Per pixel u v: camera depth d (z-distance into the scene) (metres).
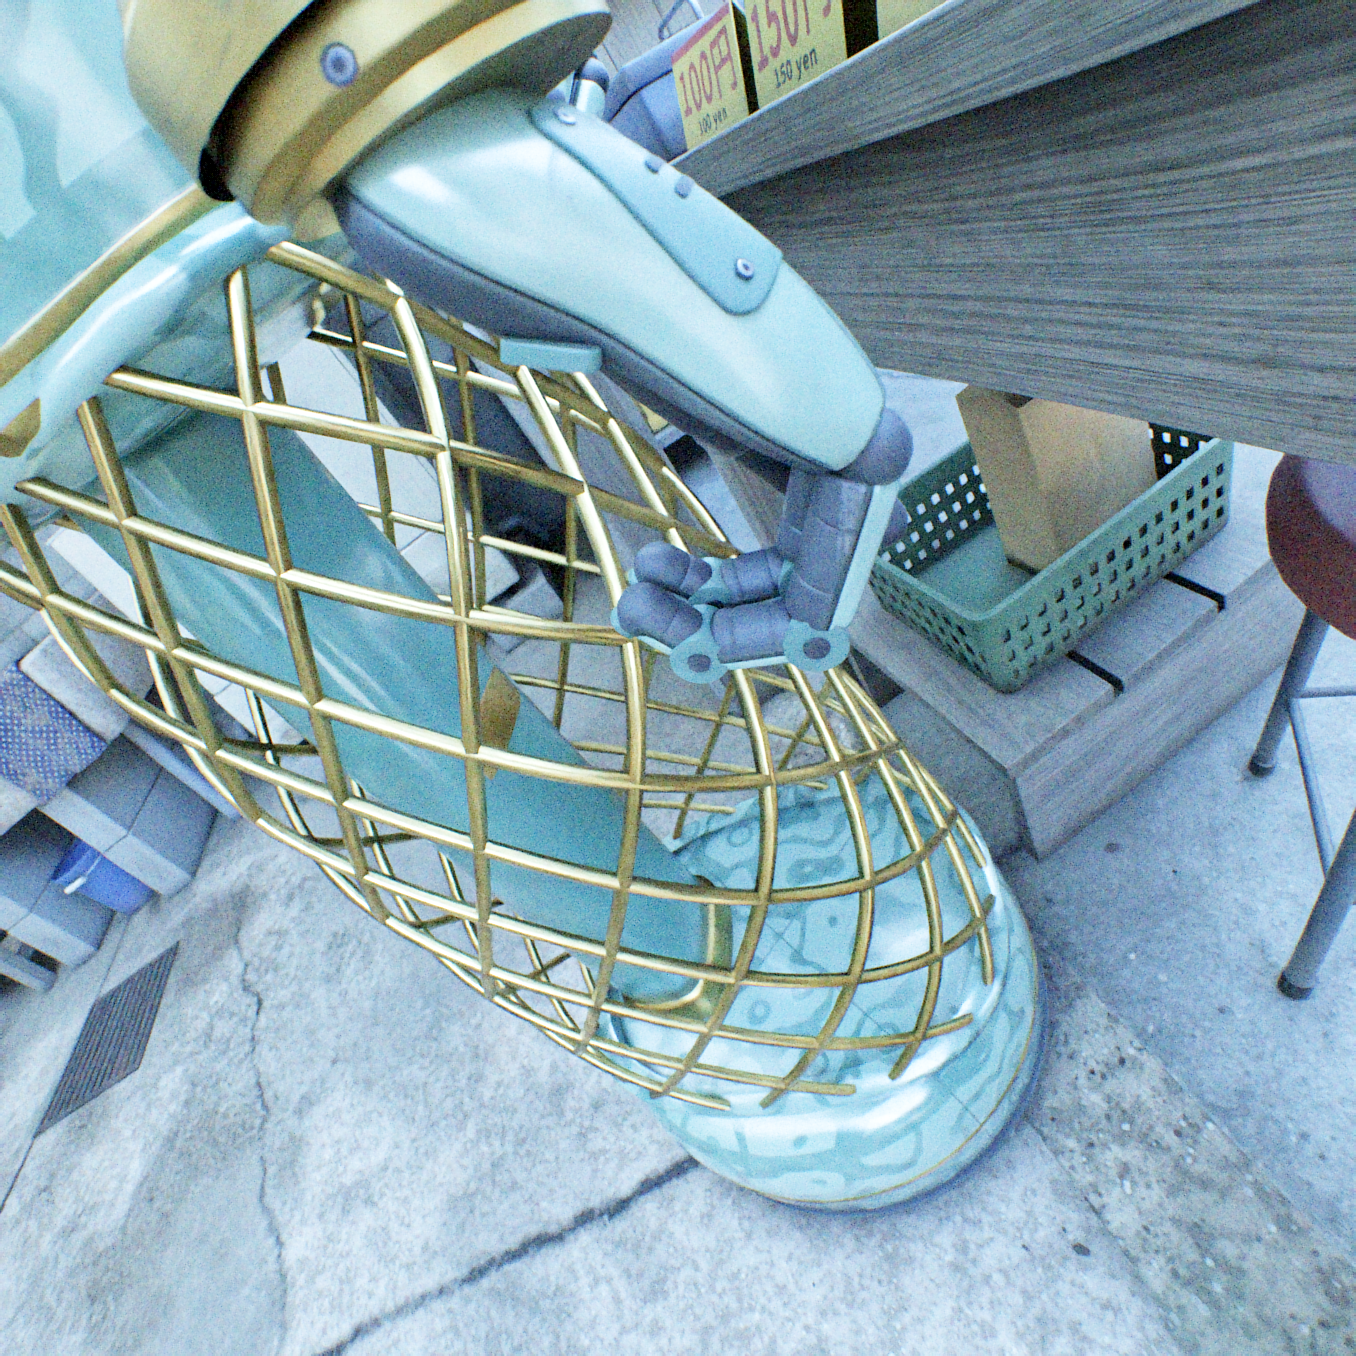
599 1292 0.588
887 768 0.426
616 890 0.326
